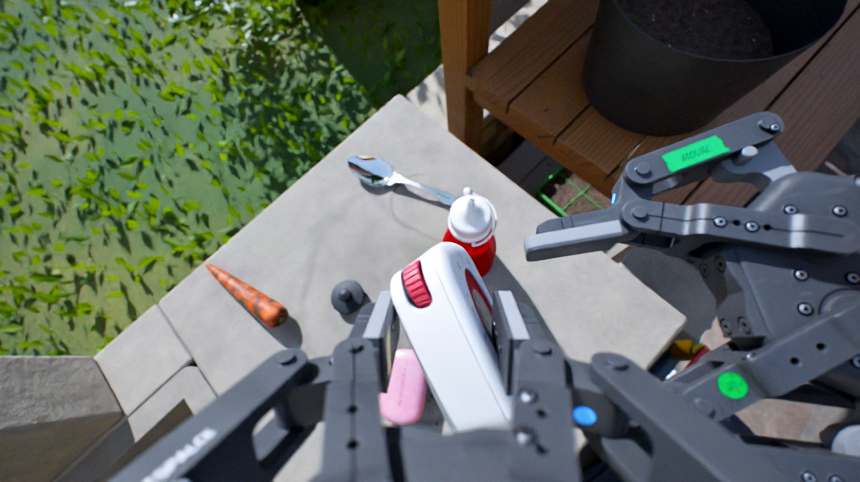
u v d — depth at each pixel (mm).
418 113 586
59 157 1798
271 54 1863
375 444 67
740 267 127
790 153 494
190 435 76
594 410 94
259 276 524
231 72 1854
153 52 1970
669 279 505
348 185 557
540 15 624
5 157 1805
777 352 112
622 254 564
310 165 1567
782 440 124
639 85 449
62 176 1755
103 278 1542
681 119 476
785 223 122
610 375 91
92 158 1732
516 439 67
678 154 142
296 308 502
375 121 591
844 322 108
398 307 132
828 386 123
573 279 472
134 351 508
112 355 510
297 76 1793
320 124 1679
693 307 490
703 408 116
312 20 1841
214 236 1537
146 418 476
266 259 532
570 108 557
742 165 141
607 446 93
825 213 125
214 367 488
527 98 572
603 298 460
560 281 473
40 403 401
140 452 494
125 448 466
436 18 1721
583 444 411
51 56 2057
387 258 511
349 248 522
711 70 386
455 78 643
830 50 538
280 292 512
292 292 510
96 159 1766
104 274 1548
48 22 2078
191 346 501
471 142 827
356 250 520
